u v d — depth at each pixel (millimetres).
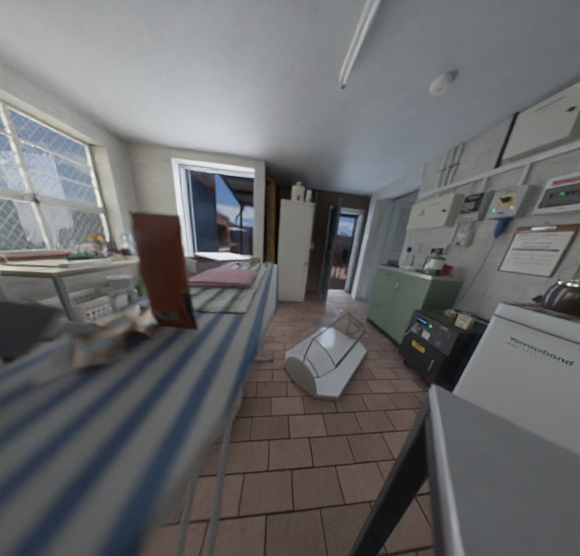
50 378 153
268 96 1043
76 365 161
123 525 79
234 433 767
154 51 822
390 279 1678
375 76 862
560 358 507
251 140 1524
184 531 367
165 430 122
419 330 1173
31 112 1096
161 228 199
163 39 767
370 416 899
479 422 140
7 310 114
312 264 3090
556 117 800
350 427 834
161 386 157
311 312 2258
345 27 675
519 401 590
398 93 944
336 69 846
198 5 641
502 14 585
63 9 670
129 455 106
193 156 1793
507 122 1040
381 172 1925
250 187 3872
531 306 640
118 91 1080
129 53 838
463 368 1019
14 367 162
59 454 102
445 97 938
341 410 920
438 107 1008
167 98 1114
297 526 521
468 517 87
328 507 566
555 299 554
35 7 665
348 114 1131
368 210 2870
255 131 1393
